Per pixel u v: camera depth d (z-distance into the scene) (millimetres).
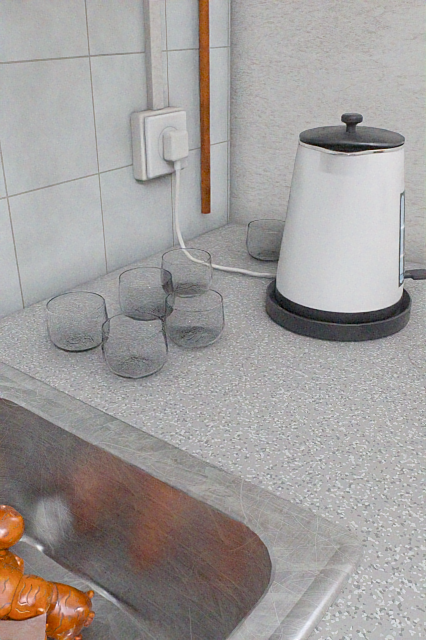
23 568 616
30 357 693
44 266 824
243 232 1083
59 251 838
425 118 873
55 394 618
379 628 383
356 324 712
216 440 557
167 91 921
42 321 774
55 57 751
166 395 623
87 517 595
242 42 1003
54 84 760
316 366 672
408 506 480
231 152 1093
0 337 736
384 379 648
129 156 895
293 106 990
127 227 931
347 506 481
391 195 682
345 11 886
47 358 691
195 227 1063
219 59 996
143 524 543
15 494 664
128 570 580
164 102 923
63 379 651
